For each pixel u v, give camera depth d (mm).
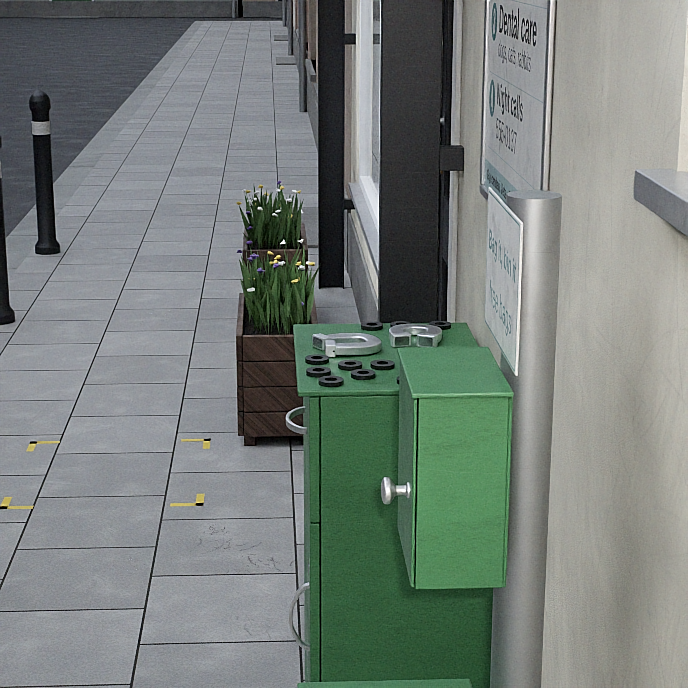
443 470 1546
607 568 1844
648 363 1632
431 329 2872
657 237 1588
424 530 1564
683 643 1505
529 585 1650
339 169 7134
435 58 3084
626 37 1714
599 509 1885
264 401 4936
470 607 2676
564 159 2081
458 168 3151
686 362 1482
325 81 7014
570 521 2069
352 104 7273
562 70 2088
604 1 1824
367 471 2593
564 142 2080
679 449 1512
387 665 2699
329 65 6995
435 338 2805
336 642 2681
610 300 1810
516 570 1645
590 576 1943
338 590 2653
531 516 1627
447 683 1844
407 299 3224
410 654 2695
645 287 1641
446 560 1575
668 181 1445
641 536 1672
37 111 7823
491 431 1537
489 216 1657
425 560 1573
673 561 1539
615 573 1801
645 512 1652
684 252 1485
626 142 1720
